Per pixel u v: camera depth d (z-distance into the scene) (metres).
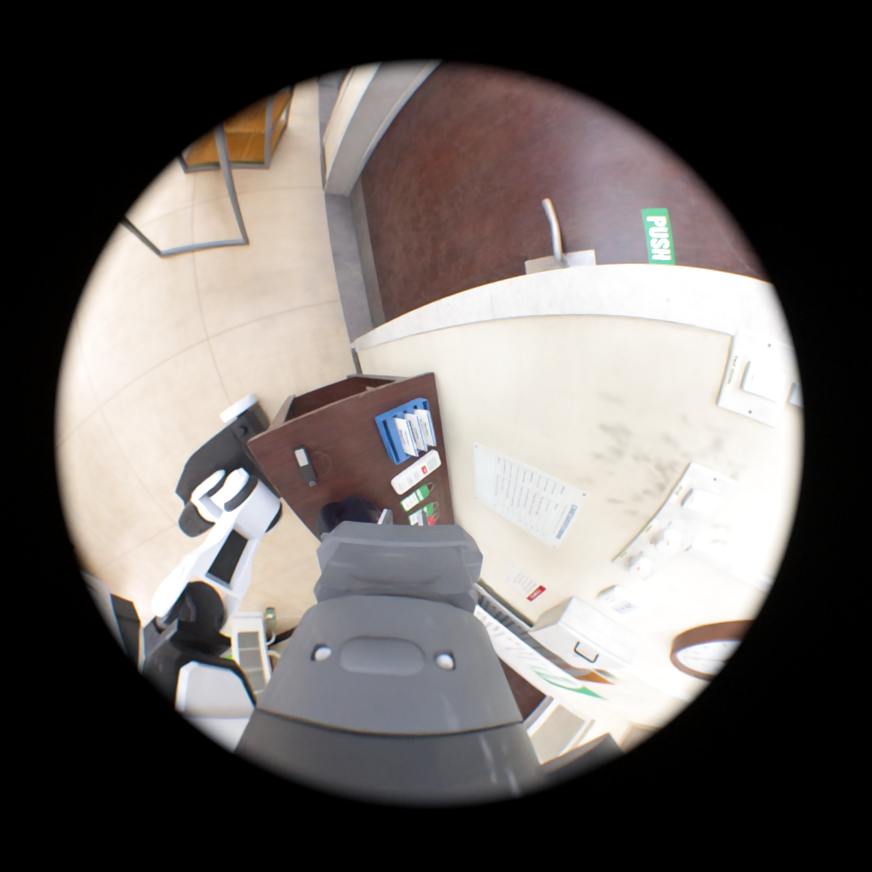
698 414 0.085
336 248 0.667
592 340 0.170
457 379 0.409
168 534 0.409
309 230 0.538
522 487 0.373
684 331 0.074
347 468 0.370
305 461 0.301
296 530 1.013
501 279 0.343
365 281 0.816
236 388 0.626
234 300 0.480
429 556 0.096
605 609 0.240
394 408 0.397
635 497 0.177
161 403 0.362
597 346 0.168
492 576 0.692
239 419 0.544
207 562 0.186
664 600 0.116
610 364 0.163
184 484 0.423
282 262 0.545
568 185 0.114
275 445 0.267
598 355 0.172
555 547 0.342
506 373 0.303
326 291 0.745
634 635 0.152
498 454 0.398
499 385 0.326
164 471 0.408
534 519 0.374
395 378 0.523
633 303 0.107
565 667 0.391
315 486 0.334
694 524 0.091
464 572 0.083
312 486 0.330
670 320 0.081
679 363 0.091
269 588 0.924
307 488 0.324
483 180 0.202
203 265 0.299
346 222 0.619
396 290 0.660
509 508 0.434
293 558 1.032
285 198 0.365
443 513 0.647
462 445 0.497
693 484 0.095
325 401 0.790
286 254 0.537
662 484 0.138
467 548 0.108
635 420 0.158
